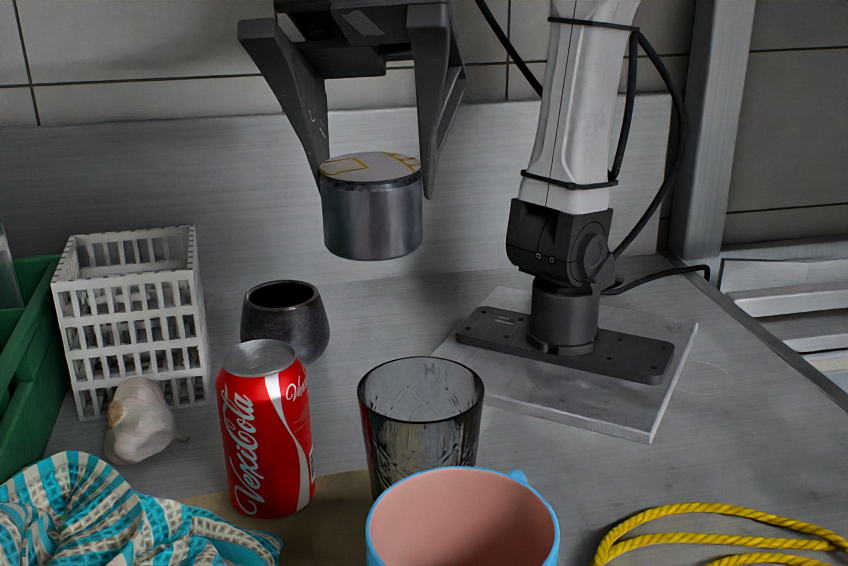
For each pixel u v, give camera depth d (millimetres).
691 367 791
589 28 662
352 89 911
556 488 630
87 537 509
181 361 806
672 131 1003
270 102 900
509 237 742
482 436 693
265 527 593
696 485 631
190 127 880
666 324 846
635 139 981
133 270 788
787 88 1009
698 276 988
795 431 694
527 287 961
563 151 695
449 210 973
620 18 672
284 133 901
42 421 678
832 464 653
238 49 872
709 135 961
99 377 714
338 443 687
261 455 566
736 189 1052
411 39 429
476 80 933
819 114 1031
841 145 1055
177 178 898
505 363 779
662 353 772
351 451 676
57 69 847
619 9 665
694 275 991
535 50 932
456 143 942
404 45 505
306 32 491
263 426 557
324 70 514
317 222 948
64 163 870
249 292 796
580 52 671
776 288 950
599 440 686
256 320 768
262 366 564
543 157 708
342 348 834
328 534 586
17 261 792
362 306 921
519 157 963
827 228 1101
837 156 1060
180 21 850
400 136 926
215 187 910
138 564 502
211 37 862
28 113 858
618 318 860
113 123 865
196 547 524
